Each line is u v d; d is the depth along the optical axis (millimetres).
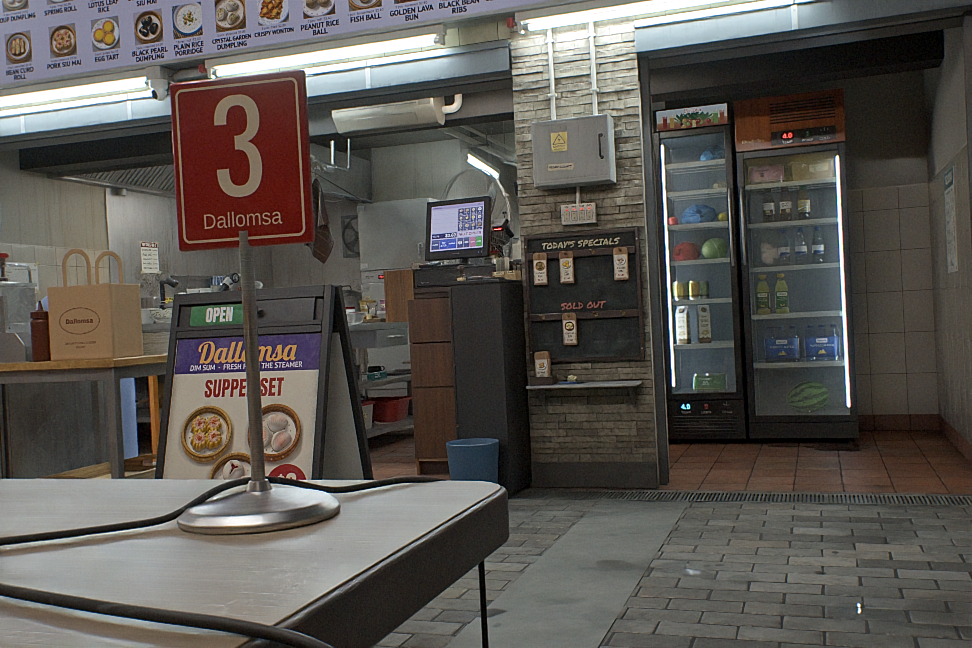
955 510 3768
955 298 4993
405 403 6838
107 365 3012
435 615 2755
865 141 6058
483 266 5072
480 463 4206
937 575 2915
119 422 3047
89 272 3082
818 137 5576
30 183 7019
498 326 4392
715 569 3087
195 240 429
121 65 5236
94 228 7610
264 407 2916
